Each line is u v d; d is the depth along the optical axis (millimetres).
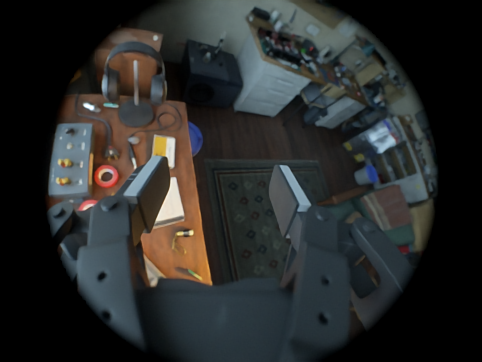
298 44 1741
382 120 2386
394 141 2522
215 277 1319
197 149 1306
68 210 50
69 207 51
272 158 2027
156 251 474
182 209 546
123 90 732
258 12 1309
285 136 2272
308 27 1655
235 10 1405
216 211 1493
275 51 1309
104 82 389
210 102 1766
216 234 1430
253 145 1951
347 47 1848
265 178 1872
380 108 2587
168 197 529
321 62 1786
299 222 70
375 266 52
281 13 1491
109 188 465
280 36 1579
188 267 500
